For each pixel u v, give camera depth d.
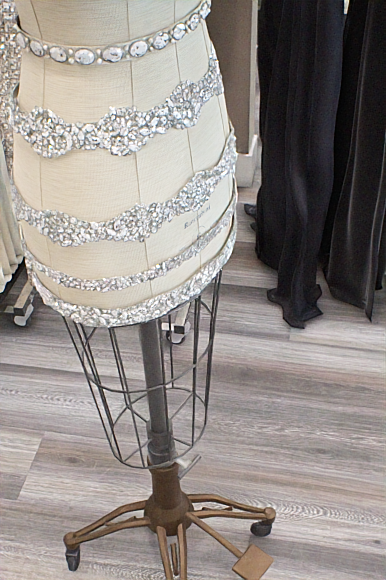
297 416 1.996
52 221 0.877
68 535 1.653
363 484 1.848
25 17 0.765
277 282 2.276
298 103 1.810
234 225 1.073
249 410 2.015
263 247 2.389
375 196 1.999
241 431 1.968
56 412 2.030
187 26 0.799
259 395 2.049
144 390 1.148
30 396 2.071
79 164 0.828
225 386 2.074
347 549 1.731
